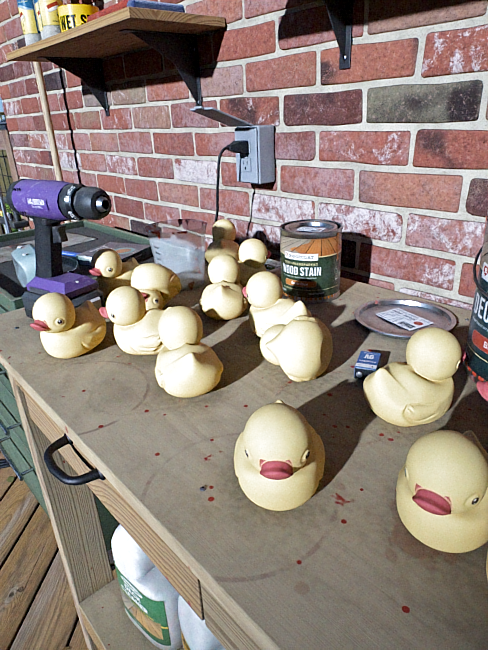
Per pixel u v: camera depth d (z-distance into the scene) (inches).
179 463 17.75
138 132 56.40
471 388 21.55
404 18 29.66
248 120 42.36
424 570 13.21
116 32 40.86
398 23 30.02
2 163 434.80
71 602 49.98
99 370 24.66
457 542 12.85
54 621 48.16
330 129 36.40
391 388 18.31
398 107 31.69
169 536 14.78
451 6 27.49
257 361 24.80
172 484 16.75
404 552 13.78
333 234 30.38
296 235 30.29
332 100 35.33
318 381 22.69
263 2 37.26
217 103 44.92
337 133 35.86
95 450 18.67
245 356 25.37
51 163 79.09
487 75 27.34
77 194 25.51
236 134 40.88
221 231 39.85
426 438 12.94
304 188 39.91
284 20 36.27
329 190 38.06
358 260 38.20
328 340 22.18
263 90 40.10
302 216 41.07
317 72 35.72
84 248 52.64
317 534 14.50
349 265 38.86
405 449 17.91
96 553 41.21
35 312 24.27
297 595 12.70
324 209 39.03
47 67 69.28
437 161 30.81
